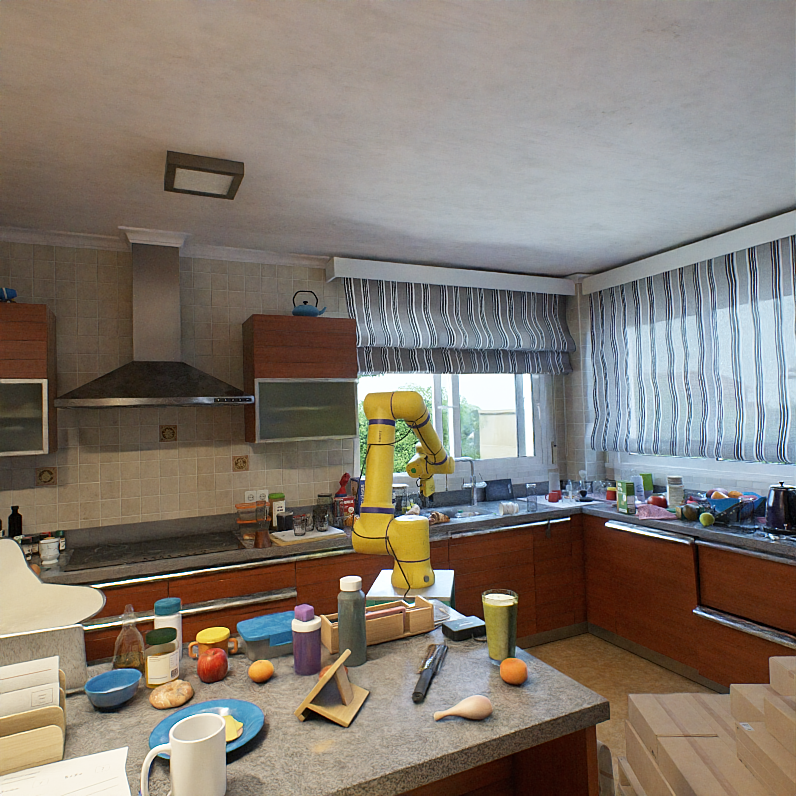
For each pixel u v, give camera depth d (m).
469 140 2.142
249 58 1.613
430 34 1.537
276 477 3.476
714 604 2.896
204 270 3.350
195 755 0.864
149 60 1.607
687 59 1.685
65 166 2.246
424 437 2.781
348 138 2.096
